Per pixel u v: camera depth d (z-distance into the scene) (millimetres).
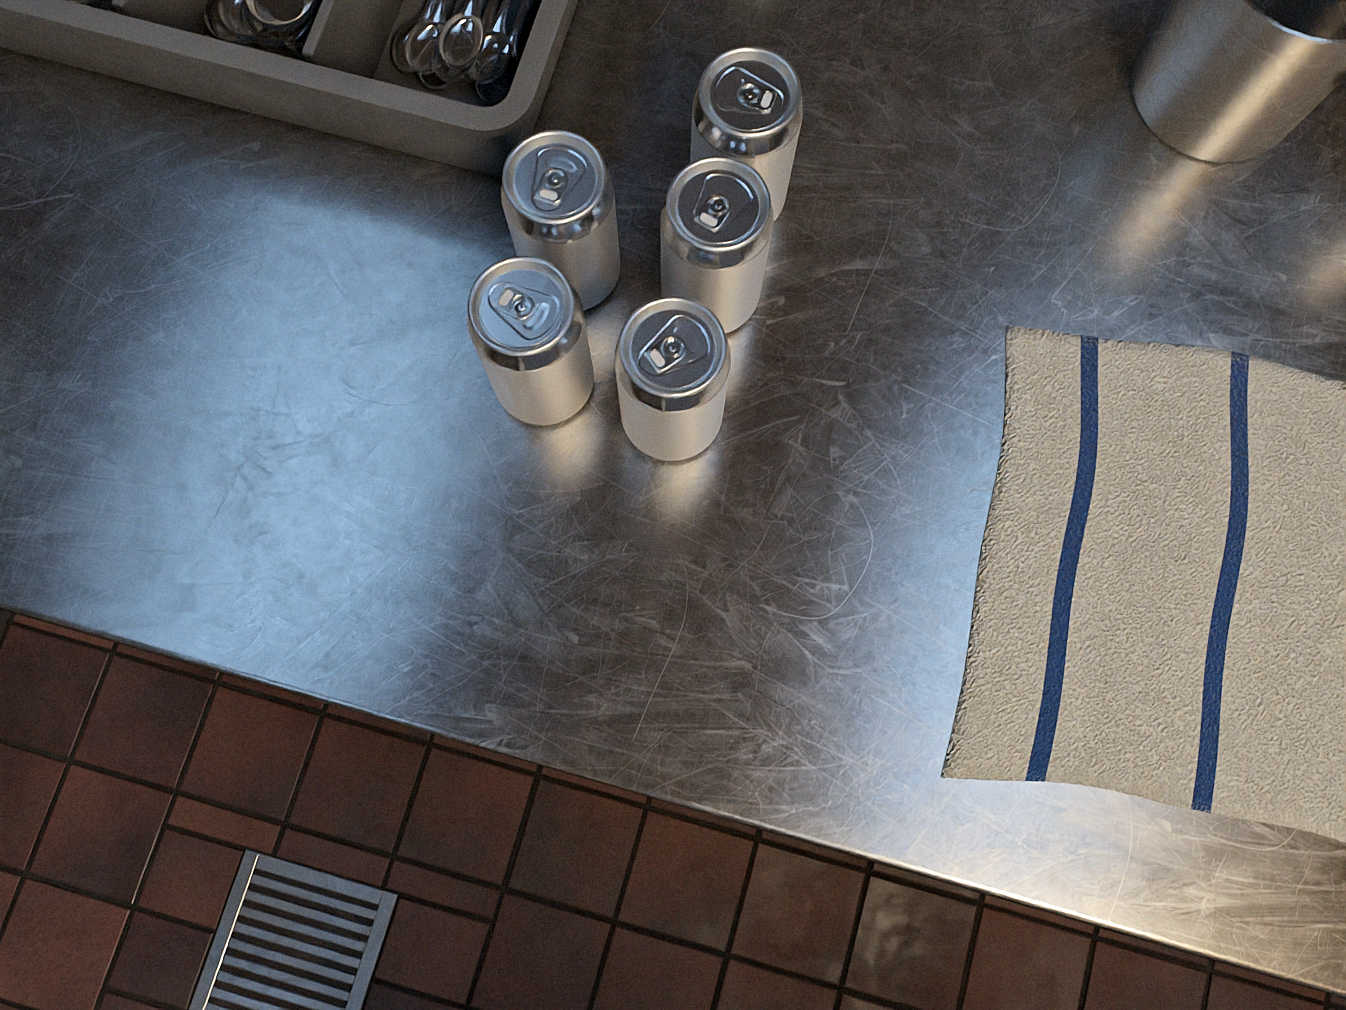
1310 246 766
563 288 625
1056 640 704
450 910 1524
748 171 639
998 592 710
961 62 796
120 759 1562
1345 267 763
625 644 702
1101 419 736
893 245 764
